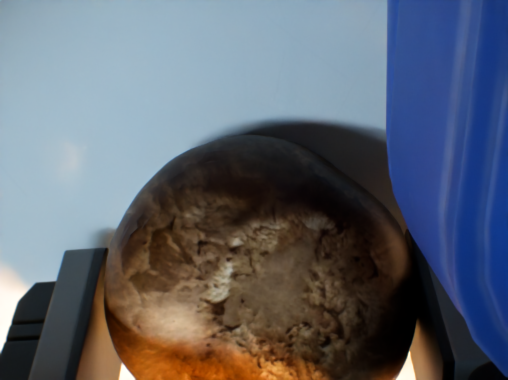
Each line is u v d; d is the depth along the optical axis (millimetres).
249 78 153
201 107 155
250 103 155
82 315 145
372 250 144
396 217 169
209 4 145
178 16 146
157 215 143
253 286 139
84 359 139
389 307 144
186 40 148
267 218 140
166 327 140
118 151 159
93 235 168
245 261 139
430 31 90
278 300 139
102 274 157
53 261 170
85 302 147
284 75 153
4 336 179
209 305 138
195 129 157
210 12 146
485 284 91
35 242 168
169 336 140
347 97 156
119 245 146
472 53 79
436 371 139
